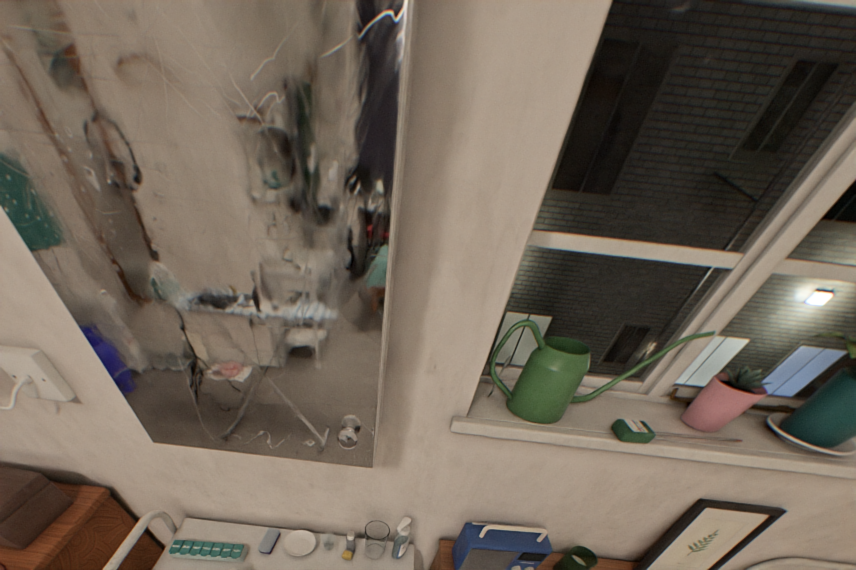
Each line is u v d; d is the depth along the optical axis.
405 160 0.339
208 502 0.877
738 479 0.638
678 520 0.753
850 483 0.620
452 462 0.675
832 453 0.559
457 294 0.431
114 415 0.659
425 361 0.508
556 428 0.577
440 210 0.367
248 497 0.841
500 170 0.338
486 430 0.574
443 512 0.814
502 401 0.625
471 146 0.327
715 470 0.626
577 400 0.591
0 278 0.470
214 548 0.822
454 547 0.823
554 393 0.536
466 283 0.420
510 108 0.306
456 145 0.327
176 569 0.811
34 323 0.519
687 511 0.713
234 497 0.847
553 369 0.511
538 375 0.530
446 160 0.336
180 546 0.819
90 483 0.858
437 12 0.270
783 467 0.577
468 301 0.437
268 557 0.852
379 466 0.704
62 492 0.759
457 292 0.429
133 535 0.719
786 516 0.709
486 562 0.765
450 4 0.266
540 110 0.305
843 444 0.588
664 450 0.572
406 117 0.278
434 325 0.465
